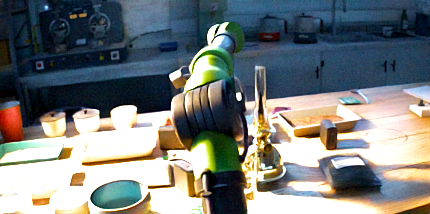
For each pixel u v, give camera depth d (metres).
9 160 0.975
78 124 1.138
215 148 0.405
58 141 1.068
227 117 0.409
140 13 2.859
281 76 2.611
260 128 0.839
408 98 1.340
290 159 0.942
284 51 2.534
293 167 0.900
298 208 0.732
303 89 2.674
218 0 2.537
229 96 0.426
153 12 2.876
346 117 1.155
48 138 1.067
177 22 2.888
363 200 0.737
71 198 0.727
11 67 2.373
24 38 2.734
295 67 2.610
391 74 2.781
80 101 2.985
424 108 1.136
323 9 3.125
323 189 0.794
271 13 3.005
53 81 2.330
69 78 2.347
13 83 2.821
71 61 2.339
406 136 1.017
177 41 2.976
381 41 2.703
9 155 1.010
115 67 2.353
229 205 0.382
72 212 0.656
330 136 0.959
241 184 0.399
